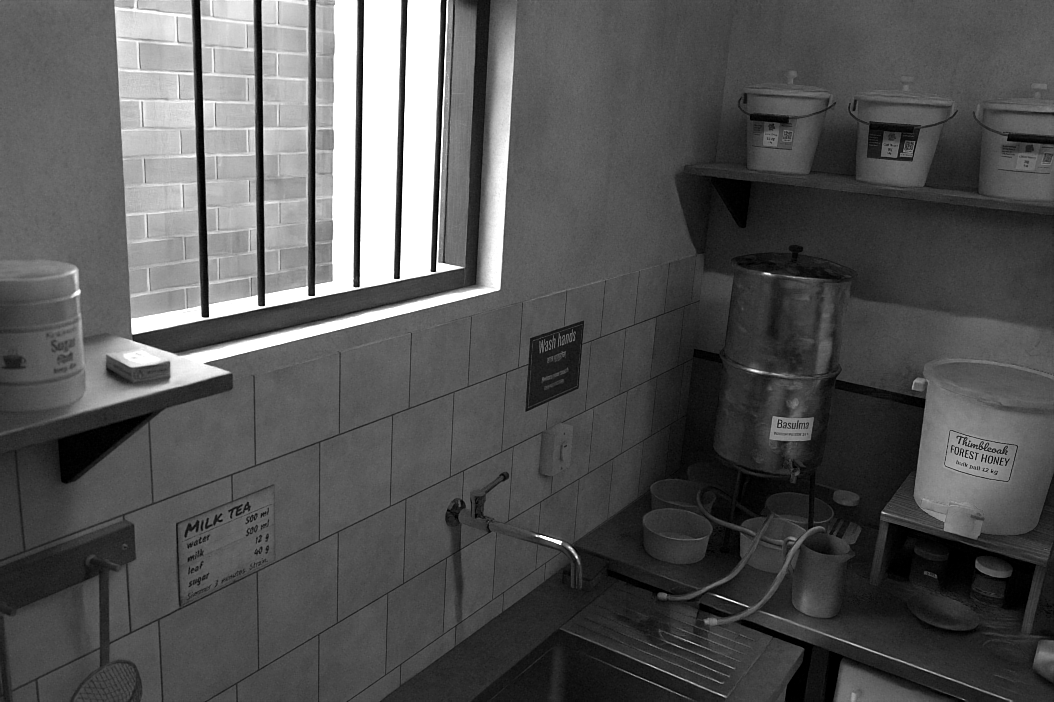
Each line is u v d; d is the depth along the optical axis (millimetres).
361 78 1313
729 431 1992
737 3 2165
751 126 2007
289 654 1336
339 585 1397
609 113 1794
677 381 2331
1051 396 1767
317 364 1263
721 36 2147
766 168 1999
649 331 2132
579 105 1697
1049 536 1828
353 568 1417
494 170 1565
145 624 1112
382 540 1462
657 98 1946
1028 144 1715
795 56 2117
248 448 1190
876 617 1816
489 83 1537
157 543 1102
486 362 1603
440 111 1470
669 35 1933
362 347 1331
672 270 2168
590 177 1783
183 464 1110
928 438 1876
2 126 867
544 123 1615
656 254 2097
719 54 2159
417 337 1431
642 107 1900
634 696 1718
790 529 2056
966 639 1761
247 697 1282
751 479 2365
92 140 942
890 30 1999
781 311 1869
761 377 1913
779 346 1887
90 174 948
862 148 1897
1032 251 1934
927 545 1937
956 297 2031
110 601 1064
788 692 2441
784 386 1905
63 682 1034
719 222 2293
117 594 1070
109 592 1060
